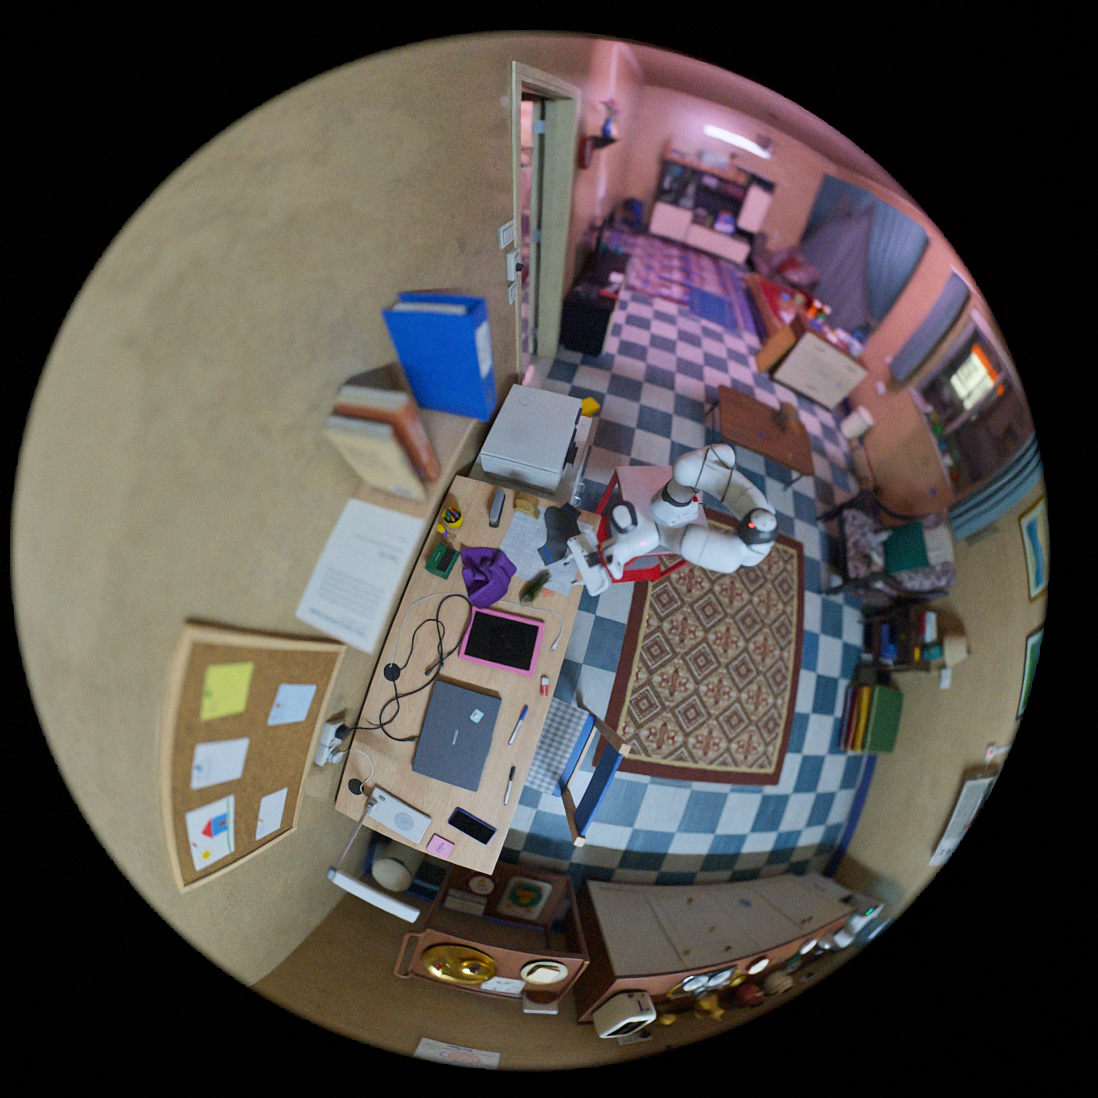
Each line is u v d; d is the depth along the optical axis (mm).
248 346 291
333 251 335
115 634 179
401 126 229
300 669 592
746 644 1717
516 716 934
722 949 537
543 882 1165
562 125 740
